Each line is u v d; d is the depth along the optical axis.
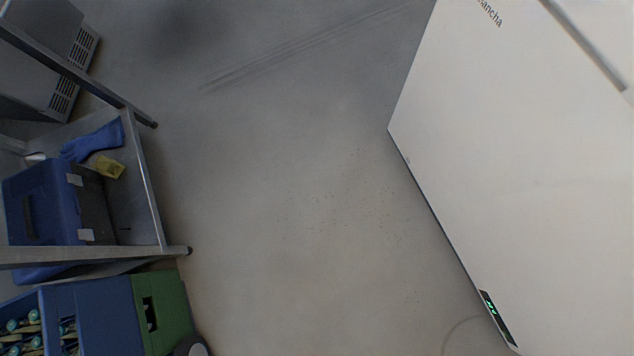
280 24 1.371
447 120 0.664
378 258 1.036
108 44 1.458
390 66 1.243
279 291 1.043
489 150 0.562
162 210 1.180
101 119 1.094
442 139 0.724
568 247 0.472
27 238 0.794
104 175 1.026
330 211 1.101
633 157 0.322
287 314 1.019
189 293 1.077
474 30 0.469
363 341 0.970
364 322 0.985
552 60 0.364
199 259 1.108
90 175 0.970
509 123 0.481
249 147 1.213
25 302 0.638
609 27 0.289
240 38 1.375
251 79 1.305
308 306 1.019
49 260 0.568
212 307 1.054
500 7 0.404
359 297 1.008
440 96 0.649
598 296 0.455
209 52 1.373
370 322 0.983
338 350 0.971
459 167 0.702
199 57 1.371
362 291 1.012
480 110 0.538
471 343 0.934
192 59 1.373
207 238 1.127
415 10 1.306
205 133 1.255
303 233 1.090
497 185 0.585
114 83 1.386
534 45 0.379
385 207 1.082
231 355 1.004
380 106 1.197
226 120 1.261
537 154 0.452
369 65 1.256
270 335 1.007
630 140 0.318
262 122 1.239
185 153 1.240
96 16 1.521
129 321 0.776
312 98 1.243
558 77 0.366
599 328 0.482
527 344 0.751
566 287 0.517
